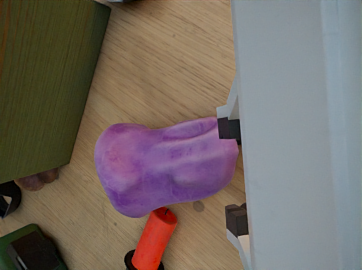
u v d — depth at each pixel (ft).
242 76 0.237
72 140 1.176
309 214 0.164
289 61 0.170
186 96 0.928
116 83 1.053
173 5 0.899
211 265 0.984
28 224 1.402
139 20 0.965
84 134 1.172
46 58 0.878
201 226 0.978
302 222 0.172
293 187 0.178
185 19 0.888
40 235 1.385
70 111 1.082
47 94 0.950
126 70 1.023
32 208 1.422
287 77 0.173
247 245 0.355
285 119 0.180
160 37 0.938
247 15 0.218
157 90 0.976
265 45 0.196
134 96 1.024
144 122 1.022
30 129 0.962
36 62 0.855
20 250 1.212
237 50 0.243
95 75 1.095
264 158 0.212
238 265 0.936
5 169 0.955
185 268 1.038
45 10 0.799
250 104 0.227
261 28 0.199
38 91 0.913
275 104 0.190
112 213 1.168
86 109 1.145
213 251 0.972
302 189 0.169
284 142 0.183
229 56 0.842
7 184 1.376
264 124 0.207
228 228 0.404
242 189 0.888
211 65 0.872
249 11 0.214
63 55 0.927
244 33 0.226
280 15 0.175
